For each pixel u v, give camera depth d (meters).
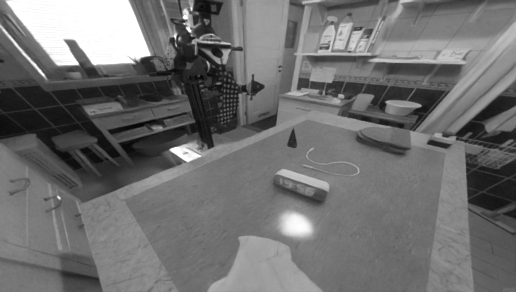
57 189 0.855
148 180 0.539
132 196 0.478
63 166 1.375
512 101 0.906
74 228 0.734
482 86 0.834
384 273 0.311
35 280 0.408
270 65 2.373
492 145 1.044
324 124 0.957
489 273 0.890
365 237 0.371
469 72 0.888
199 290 0.289
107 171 1.658
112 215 0.423
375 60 0.994
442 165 0.608
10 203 0.513
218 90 1.026
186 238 0.369
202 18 0.404
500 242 1.035
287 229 0.388
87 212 0.431
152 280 0.302
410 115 1.138
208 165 0.609
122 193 0.489
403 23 0.997
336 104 1.197
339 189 0.502
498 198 1.168
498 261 0.941
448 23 0.897
